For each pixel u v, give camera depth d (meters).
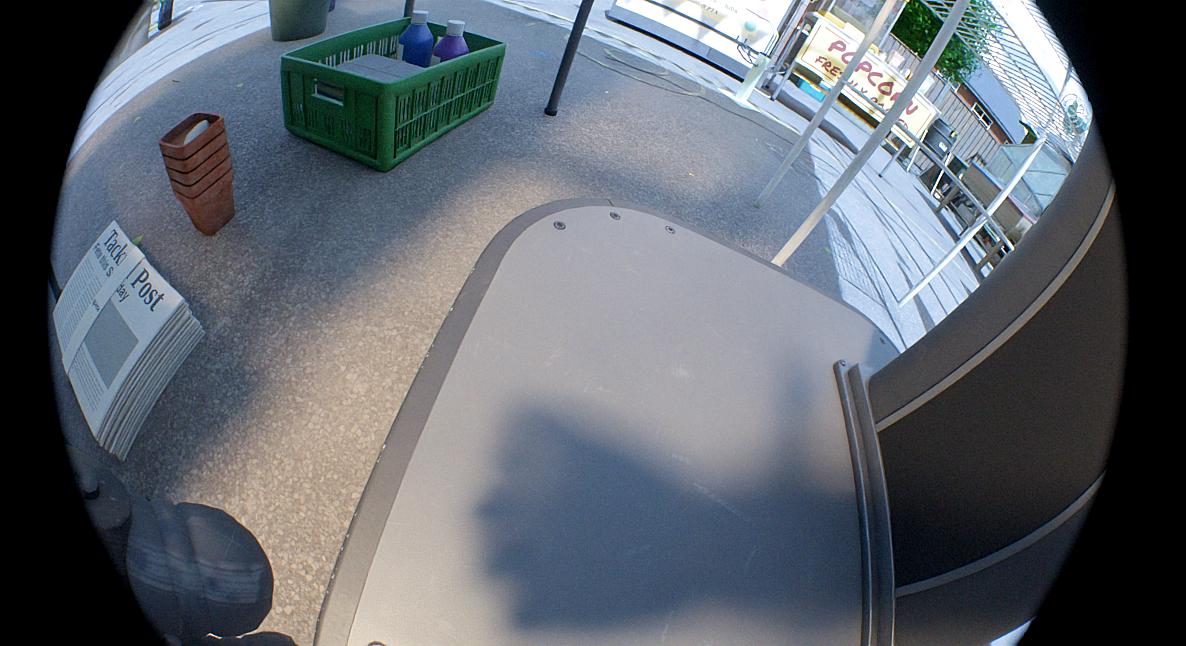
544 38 1.459
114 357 0.198
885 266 1.166
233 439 0.288
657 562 0.146
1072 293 0.088
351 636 0.090
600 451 0.172
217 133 0.332
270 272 0.417
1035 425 0.099
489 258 0.223
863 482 0.199
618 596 0.132
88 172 0.300
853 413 0.234
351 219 0.519
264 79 0.693
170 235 0.372
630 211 0.300
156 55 0.656
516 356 0.188
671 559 0.148
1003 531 0.093
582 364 0.198
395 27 0.711
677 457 0.182
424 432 0.150
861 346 0.304
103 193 0.319
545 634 0.115
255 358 0.348
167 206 0.393
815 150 1.848
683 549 0.153
